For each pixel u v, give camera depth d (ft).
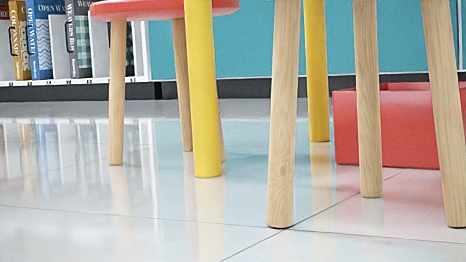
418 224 2.707
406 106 3.843
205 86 3.888
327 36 9.048
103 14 4.330
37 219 3.150
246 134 5.803
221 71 9.858
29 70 12.135
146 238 2.724
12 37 12.020
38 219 3.149
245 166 4.245
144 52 10.528
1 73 12.501
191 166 4.356
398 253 2.355
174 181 3.885
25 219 3.163
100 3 4.334
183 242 2.638
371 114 3.130
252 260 2.368
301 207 3.097
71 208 3.339
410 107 3.831
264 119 6.914
